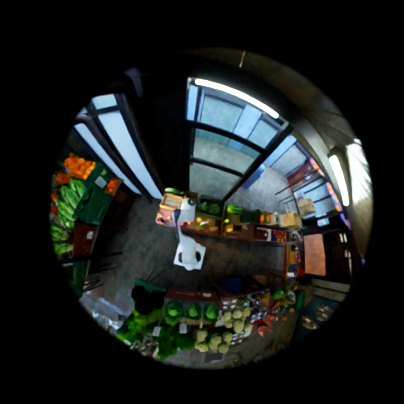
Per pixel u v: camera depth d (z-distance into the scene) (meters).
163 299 0.645
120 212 1.391
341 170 0.208
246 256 2.033
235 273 1.792
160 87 0.206
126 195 1.617
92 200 0.611
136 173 1.046
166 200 1.198
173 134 0.533
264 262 2.081
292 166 3.767
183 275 1.514
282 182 4.228
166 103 0.305
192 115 2.588
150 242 1.586
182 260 0.587
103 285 0.782
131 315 0.646
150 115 0.359
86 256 0.512
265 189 3.316
